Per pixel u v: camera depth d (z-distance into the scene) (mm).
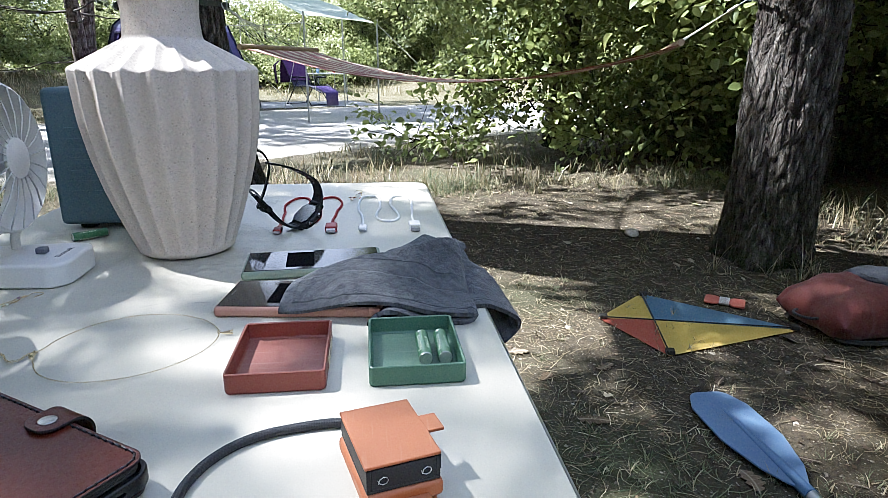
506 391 432
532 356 2025
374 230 850
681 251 3186
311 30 23554
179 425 390
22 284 621
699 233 3529
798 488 1372
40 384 439
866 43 4368
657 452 1532
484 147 5649
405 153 6186
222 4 3320
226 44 3500
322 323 511
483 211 4039
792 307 2266
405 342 503
